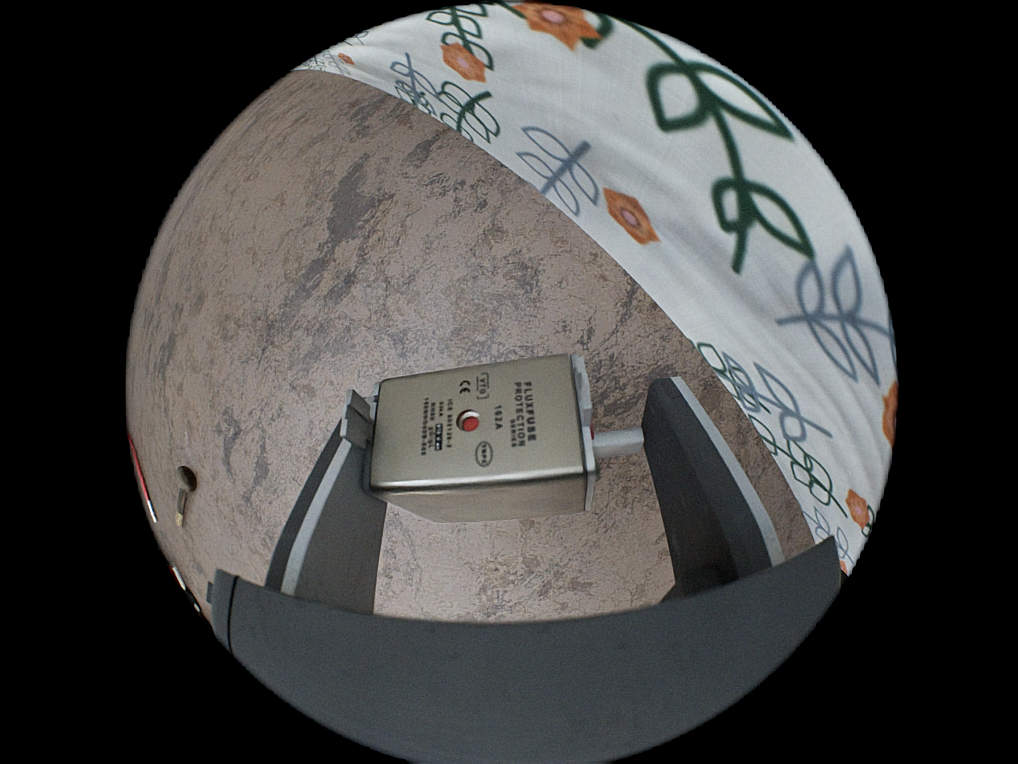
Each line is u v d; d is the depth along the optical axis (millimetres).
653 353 162
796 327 75
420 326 174
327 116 179
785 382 100
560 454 71
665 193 86
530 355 168
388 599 182
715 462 61
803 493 138
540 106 91
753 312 92
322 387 182
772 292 76
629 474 165
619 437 92
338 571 59
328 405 182
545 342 167
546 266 166
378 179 175
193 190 206
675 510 72
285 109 186
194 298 198
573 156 108
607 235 146
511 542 172
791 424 114
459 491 73
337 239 179
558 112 88
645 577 165
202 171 206
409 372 175
